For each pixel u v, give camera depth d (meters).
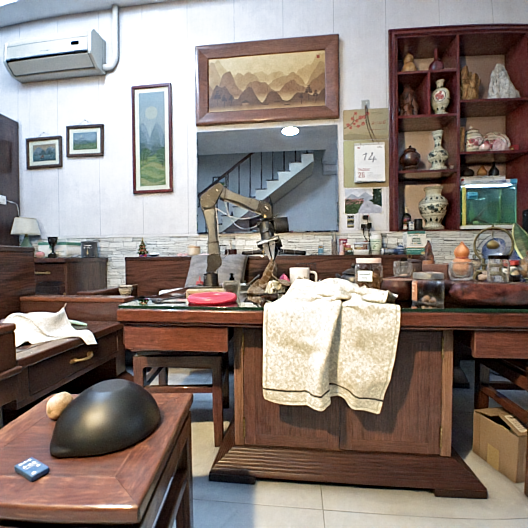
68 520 0.377
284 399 0.885
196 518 0.811
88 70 2.506
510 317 0.822
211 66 2.462
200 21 2.471
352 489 0.911
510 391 1.558
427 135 2.556
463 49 2.420
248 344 0.999
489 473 0.965
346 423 0.970
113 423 0.496
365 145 2.329
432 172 2.308
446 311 0.844
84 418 0.493
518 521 0.770
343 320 0.868
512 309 0.825
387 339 0.850
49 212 2.667
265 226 1.349
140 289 2.352
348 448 0.972
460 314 0.837
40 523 0.393
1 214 2.521
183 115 2.508
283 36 2.400
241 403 1.006
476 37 2.279
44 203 2.670
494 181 2.241
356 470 0.923
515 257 1.727
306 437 0.986
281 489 0.914
